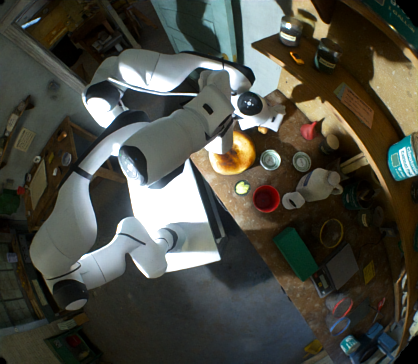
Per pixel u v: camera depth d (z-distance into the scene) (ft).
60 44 7.875
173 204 3.036
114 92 1.178
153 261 1.677
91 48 7.367
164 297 5.102
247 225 2.280
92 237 0.873
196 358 4.226
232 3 1.663
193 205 2.953
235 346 4.106
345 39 0.749
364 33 0.476
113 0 6.202
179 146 0.785
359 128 0.955
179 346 4.510
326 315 1.613
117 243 1.580
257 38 2.061
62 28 11.535
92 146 0.906
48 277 0.727
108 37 6.583
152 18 9.210
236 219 2.330
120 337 5.033
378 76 0.683
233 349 4.081
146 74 1.125
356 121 0.971
